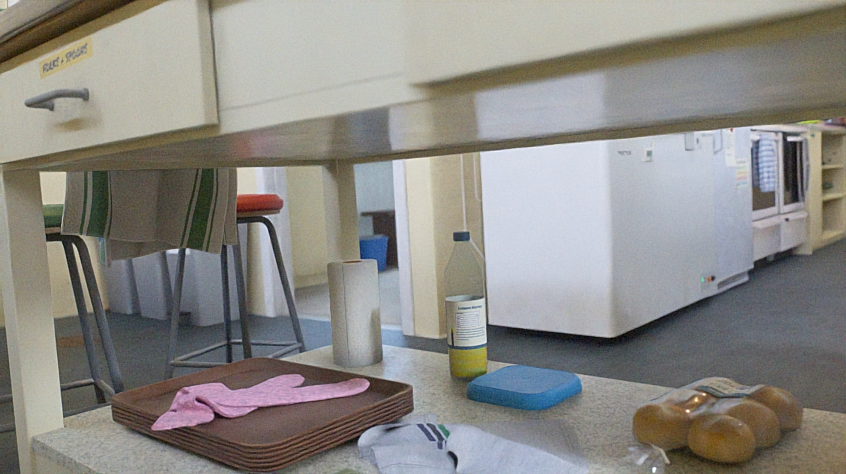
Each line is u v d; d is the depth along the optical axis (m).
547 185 2.611
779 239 4.405
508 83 0.483
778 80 0.653
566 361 2.386
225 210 1.589
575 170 2.528
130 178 1.411
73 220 1.337
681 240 2.961
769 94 0.775
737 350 2.399
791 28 0.364
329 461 0.999
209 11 0.716
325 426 1.004
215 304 3.478
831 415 1.064
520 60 0.453
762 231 4.135
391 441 1.055
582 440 1.022
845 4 0.336
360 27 0.574
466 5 0.477
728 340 2.546
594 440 1.020
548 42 0.438
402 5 0.516
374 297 1.540
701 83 0.641
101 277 4.174
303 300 4.097
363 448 1.032
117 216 1.386
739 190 3.603
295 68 0.633
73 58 0.892
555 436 1.037
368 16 0.567
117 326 3.589
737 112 0.998
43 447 1.151
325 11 0.600
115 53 0.817
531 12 0.444
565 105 0.764
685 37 0.401
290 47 0.635
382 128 0.919
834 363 2.176
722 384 1.055
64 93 0.855
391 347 1.693
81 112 0.892
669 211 2.865
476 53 0.475
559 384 1.220
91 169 1.288
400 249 2.948
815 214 4.959
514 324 2.769
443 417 1.160
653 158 2.745
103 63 0.840
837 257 4.601
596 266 2.507
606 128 1.172
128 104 0.808
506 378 1.279
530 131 1.137
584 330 2.563
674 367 2.236
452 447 0.938
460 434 0.982
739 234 3.606
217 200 1.563
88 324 1.737
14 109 1.043
